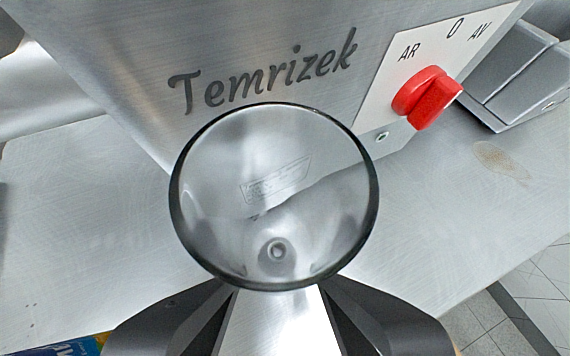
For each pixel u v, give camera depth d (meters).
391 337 0.059
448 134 0.338
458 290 0.232
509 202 0.283
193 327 0.071
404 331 0.060
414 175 0.300
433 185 0.293
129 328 0.061
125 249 0.246
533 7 0.269
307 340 0.208
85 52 0.061
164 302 0.078
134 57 0.066
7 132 0.140
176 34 0.066
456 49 0.137
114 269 0.236
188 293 0.087
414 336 0.059
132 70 0.069
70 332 0.208
